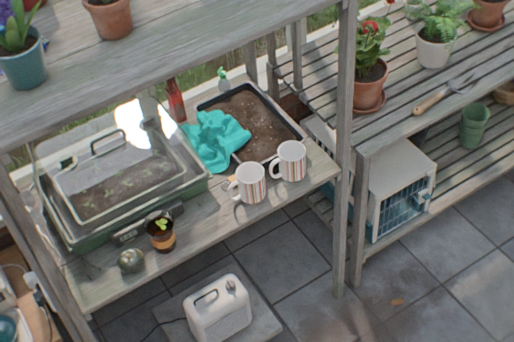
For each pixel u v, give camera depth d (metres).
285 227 2.878
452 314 2.558
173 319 2.581
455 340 2.488
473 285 2.633
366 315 2.578
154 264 1.868
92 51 1.485
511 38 2.398
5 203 1.498
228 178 2.036
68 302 1.722
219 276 2.694
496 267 2.679
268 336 2.518
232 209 1.976
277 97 2.501
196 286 2.671
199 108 2.209
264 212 1.963
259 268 2.751
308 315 2.596
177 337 2.530
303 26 2.498
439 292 2.623
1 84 1.435
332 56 2.400
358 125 2.166
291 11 1.532
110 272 1.860
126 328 2.612
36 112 1.366
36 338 2.098
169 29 1.519
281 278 2.713
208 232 1.927
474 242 2.764
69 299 1.717
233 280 2.421
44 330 2.115
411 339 2.502
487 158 2.794
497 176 2.741
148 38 1.502
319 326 2.561
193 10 1.560
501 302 2.577
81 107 1.367
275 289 2.681
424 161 2.440
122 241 1.892
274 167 2.073
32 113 1.365
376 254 2.758
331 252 2.779
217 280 2.431
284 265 2.753
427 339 2.498
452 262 2.708
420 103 2.179
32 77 1.388
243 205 1.983
